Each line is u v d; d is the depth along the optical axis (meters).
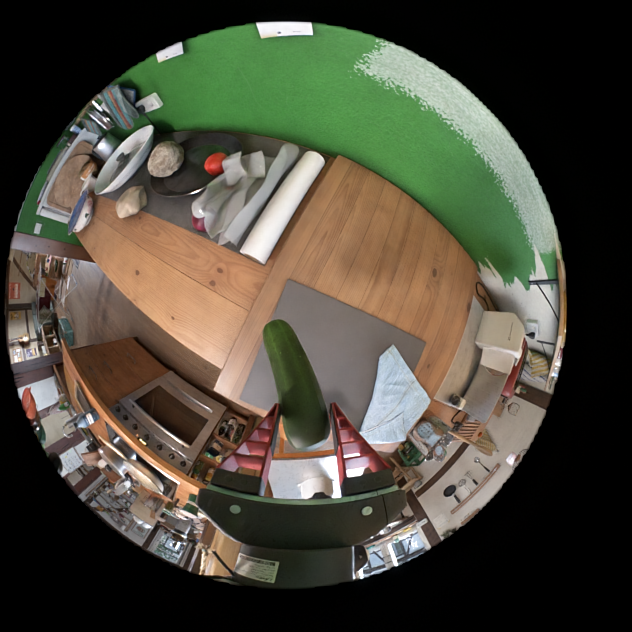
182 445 0.652
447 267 0.325
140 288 0.380
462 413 0.360
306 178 0.308
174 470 0.473
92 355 0.700
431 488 0.617
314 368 0.338
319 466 0.523
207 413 1.056
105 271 0.384
